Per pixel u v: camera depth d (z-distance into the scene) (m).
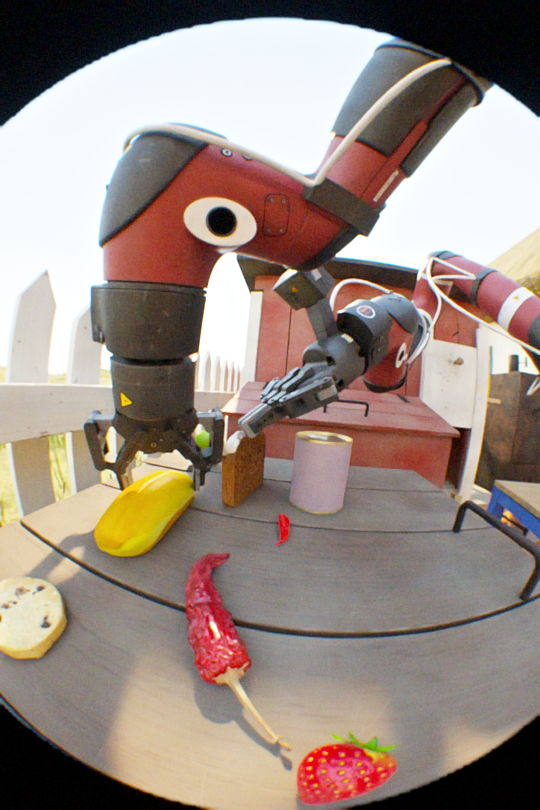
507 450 0.915
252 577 0.149
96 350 0.327
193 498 0.269
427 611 0.108
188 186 0.091
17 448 0.196
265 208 0.120
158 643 0.082
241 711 0.053
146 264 0.109
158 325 0.132
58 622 0.064
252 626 0.109
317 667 0.079
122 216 0.088
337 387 0.279
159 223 0.097
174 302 0.131
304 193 0.120
